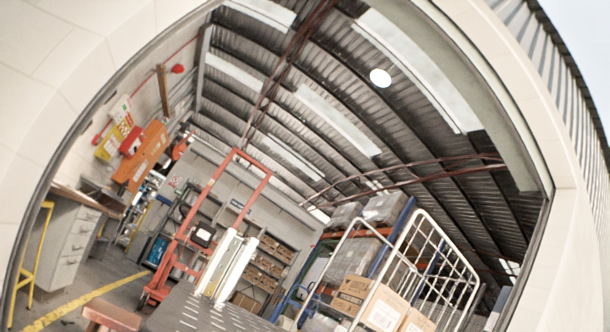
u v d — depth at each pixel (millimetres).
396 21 1044
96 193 1807
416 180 6403
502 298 2342
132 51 317
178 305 339
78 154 1063
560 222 1723
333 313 5398
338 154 9107
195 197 4250
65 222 936
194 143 4069
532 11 1006
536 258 1818
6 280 356
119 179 2006
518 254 8194
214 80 6767
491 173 5393
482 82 1198
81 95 275
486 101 1469
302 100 6501
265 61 5030
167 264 2440
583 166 1980
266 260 5296
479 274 12557
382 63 3862
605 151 2488
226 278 459
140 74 1041
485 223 7876
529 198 5332
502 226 7375
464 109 4091
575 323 2274
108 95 414
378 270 4069
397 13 958
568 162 1473
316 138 8951
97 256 2544
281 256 5430
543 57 1222
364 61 3994
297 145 10143
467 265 1659
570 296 1958
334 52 3992
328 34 3409
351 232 4783
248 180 4898
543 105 1153
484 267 11341
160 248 4160
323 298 5179
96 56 195
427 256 4236
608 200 2845
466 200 7177
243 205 5015
